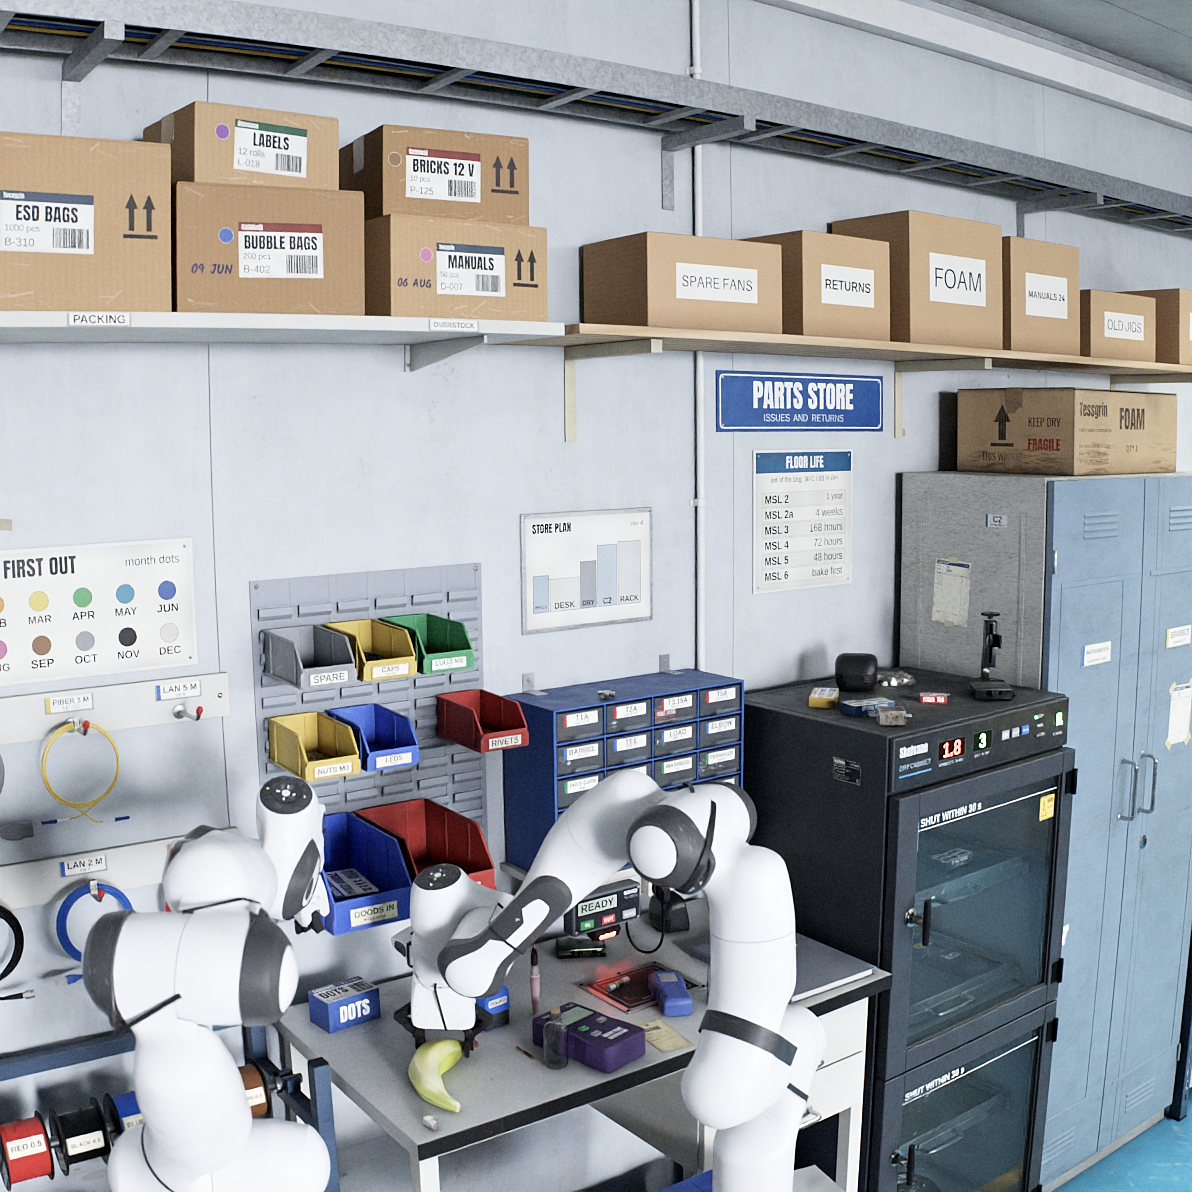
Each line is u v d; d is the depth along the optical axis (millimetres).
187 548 2117
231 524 2163
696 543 2765
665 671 2730
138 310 1755
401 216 1980
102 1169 2110
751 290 2472
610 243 2424
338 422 2261
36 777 2001
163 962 1224
